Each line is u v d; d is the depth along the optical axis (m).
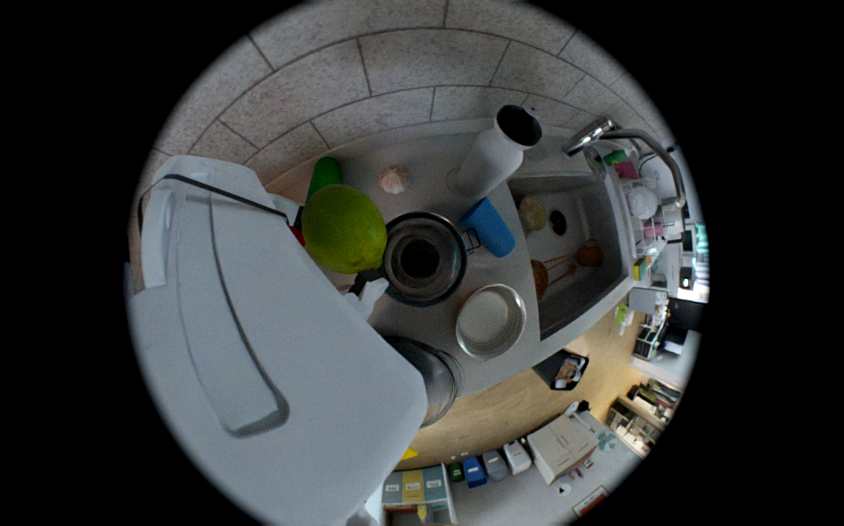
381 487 1.113
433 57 0.110
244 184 0.064
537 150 0.300
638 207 0.261
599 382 1.352
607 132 0.143
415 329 0.316
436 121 0.249
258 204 0.057
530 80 0.134
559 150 0.299
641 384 1.467
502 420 1.296
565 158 0.301
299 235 0.267
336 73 0.105
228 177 0.056
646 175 0.286
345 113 0.179
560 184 0.424
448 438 1.290
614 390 1.416
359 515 0.141
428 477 1.129
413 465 1.318
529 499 0.549
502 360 0.326
